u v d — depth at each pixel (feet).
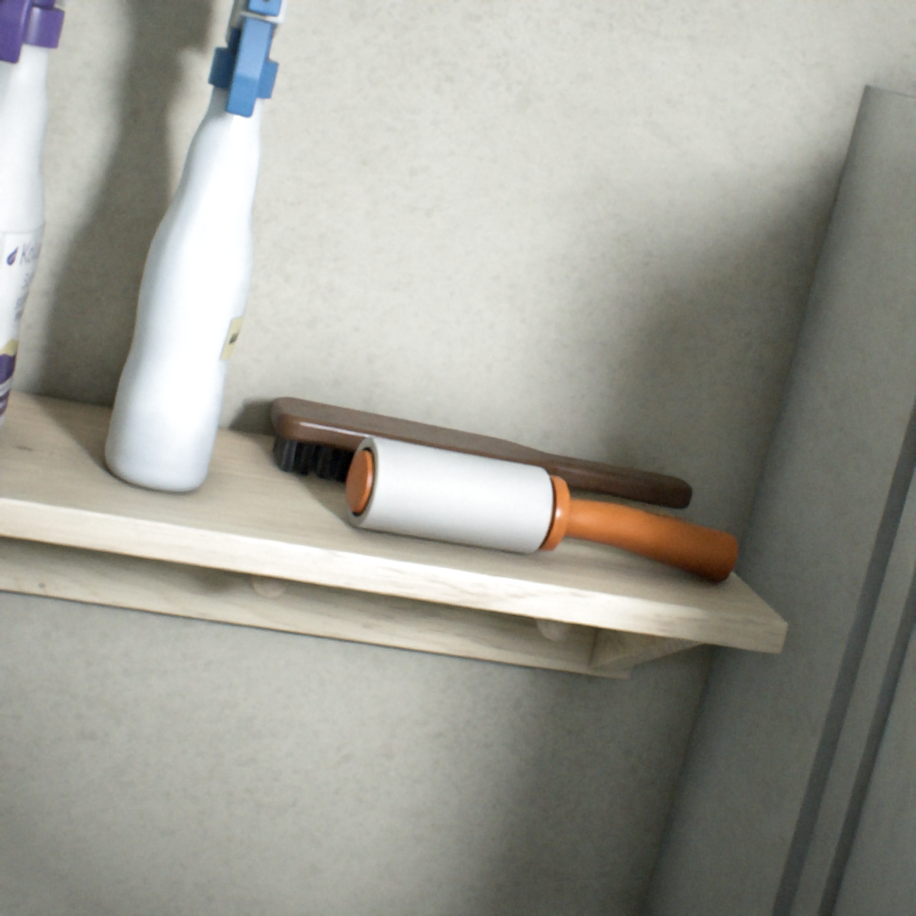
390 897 4.393
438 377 4.179
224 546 3.429
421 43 4.025
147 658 4.120
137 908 4.226
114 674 4.107
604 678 4.436
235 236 3.514
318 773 4.283
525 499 3.677
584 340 4.258
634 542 3.813
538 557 3.768
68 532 3.345
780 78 4.266
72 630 4.062
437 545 3.675
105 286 3.940
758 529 4.405
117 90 3.870
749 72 4.242
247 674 4.191
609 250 4.232
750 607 3.817
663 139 4.217
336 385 4.119
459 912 4.450
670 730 4.511
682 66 4.196
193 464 3.553
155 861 4.216
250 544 3.442
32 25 3.396
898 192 4.113
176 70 3.895
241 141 3.541
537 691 4.394
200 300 3.485
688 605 3.725
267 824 4.273
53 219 3.885
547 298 4.214
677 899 4.440
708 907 4.304
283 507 3.652
